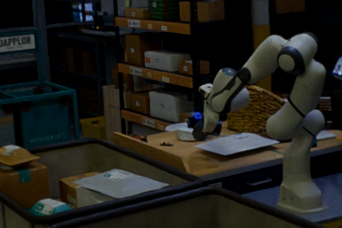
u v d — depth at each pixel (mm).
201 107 5649
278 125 3151
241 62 5929
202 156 3625
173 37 6716
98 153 3839
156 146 3562
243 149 3585
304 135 3212
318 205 3191
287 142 3798
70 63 8840
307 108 3114
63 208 3008
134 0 7256
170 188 2969
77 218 2679
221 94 3244
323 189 3462
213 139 3934
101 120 7907
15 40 5372
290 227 2620
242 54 5903
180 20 5890
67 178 3591
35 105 5010
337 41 7545
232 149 3573
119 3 7518
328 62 7739
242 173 3487
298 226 2583
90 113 8503
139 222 2815
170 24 5747
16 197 3361
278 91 6335
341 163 3793
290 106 3139
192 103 6101
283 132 3159
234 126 4070
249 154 3618
